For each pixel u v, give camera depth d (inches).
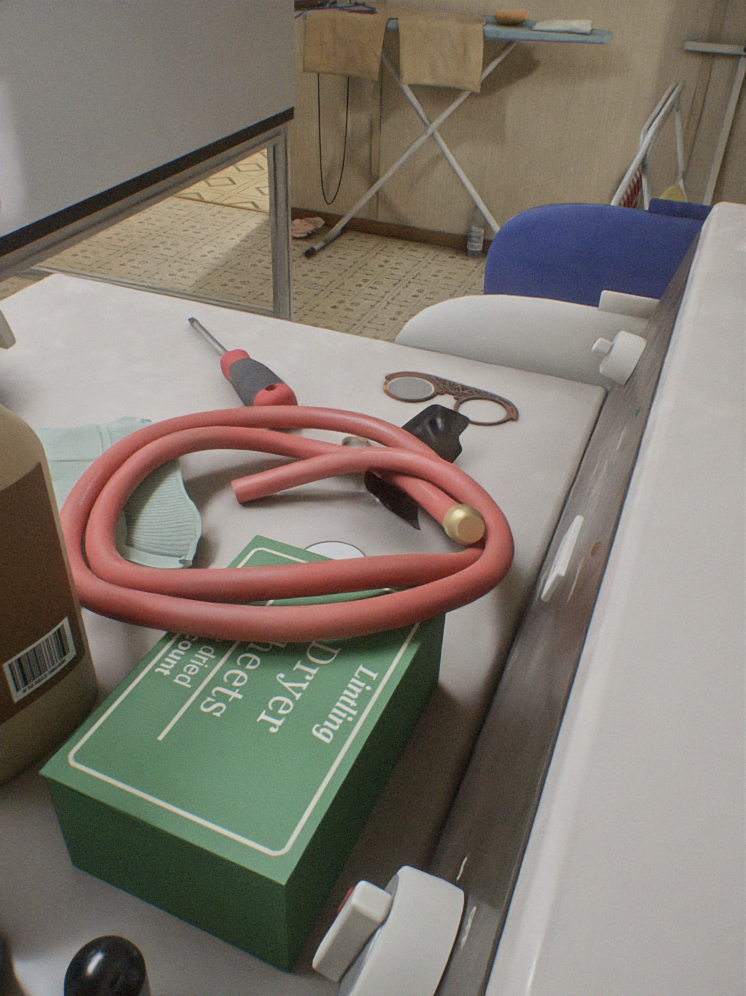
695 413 14.42
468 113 131.38
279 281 96.26
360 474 24.08
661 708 9.18
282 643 15.30
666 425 14.10
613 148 126.31
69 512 19.27
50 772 12.95
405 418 26.68
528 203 135.26
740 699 9.32
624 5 116.21
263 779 12.98
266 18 77.05
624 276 40.61
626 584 10.84
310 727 13.81
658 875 7.62
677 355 16.39
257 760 13.26
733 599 10.64
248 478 22.46
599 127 125.50
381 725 14.30
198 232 145.63
